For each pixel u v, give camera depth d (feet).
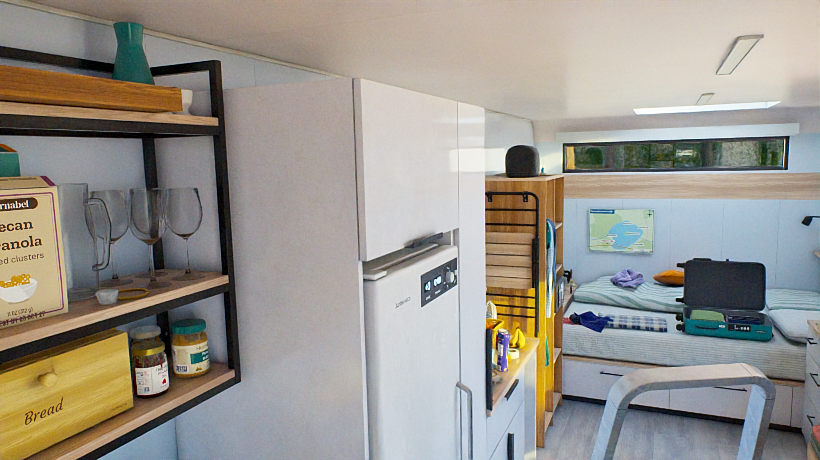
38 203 3.160
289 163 4.105
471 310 6.172
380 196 4.112
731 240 16.198
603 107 13.361
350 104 3.848
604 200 17.447
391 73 7.180
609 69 7.312
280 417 4.430
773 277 15.895
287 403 4.384
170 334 4.799
